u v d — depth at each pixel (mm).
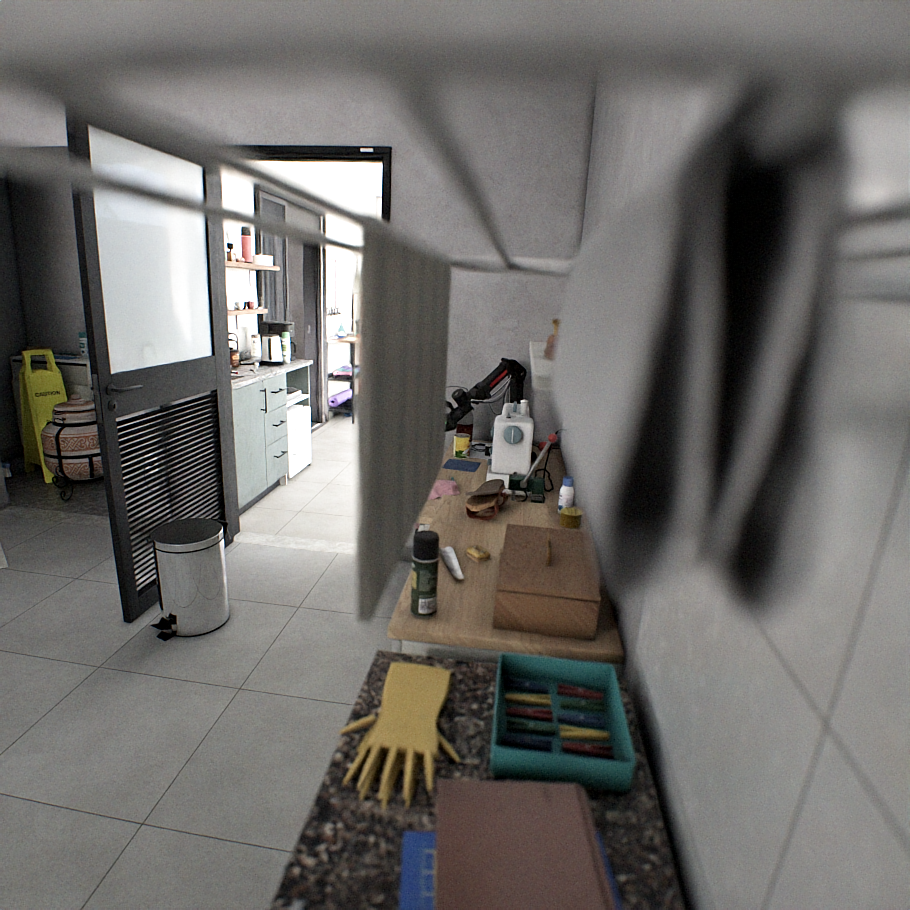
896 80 69
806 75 71
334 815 682
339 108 2616
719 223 202
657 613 868
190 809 1605
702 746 630
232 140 2711
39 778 1659
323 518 3743
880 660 346
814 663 422
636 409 219
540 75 78
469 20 68
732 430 158
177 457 2729
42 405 4033
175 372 2628
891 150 371
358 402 389
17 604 2552
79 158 1945
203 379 2860
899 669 328
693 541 149
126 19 73
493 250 2711
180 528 2436
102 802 1601
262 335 4345
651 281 150
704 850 590
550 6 67
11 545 3108
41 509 3615
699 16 65
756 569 170
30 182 4256
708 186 127
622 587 161
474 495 1702
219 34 72
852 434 399
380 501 449
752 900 473
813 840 395
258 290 4514
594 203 2209
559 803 666
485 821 638
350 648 2405
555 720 859
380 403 426
